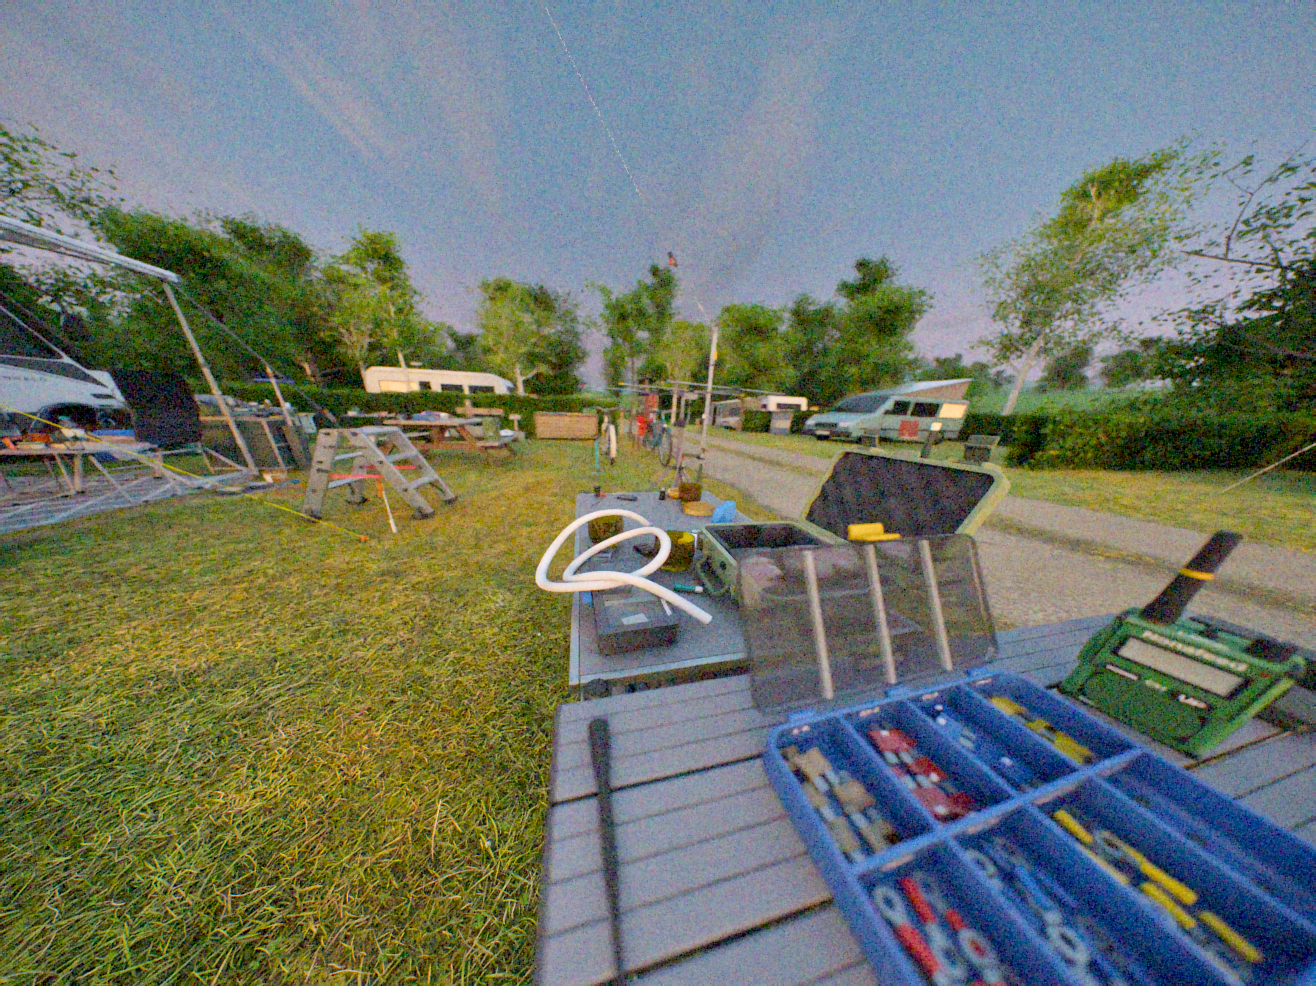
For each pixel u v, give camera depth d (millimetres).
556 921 133
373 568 1544
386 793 659
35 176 9860
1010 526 2535
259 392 6941
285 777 677
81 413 4045
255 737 758
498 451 5811
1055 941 126
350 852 570
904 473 541
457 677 942
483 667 986
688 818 168
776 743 197
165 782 664
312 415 6267
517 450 5969
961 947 128
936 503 488
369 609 1242
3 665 930
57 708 808
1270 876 152
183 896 513
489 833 603
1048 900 141
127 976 441
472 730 784
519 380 17621
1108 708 236
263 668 943
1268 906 128
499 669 968
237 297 13279
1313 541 2460
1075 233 11628
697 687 249
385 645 1051
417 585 1419
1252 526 2790
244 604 1236
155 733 754
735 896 142
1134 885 147
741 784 185
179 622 1132
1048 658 295
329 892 520
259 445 3279
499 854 573
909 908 138
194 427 2913
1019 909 136
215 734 753
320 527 2022
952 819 169
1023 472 5476
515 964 459
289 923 491
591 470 4247
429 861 563
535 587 1421
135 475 2932
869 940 122
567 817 167
